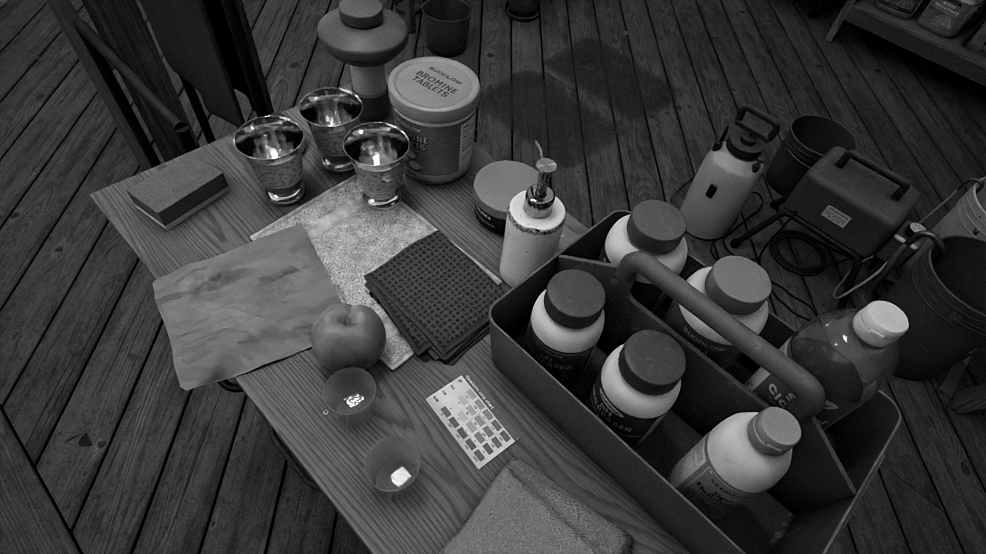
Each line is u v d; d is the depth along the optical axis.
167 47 1.137
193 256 0.729
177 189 0.748
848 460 0.603
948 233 1.827
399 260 0.731
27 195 1.841
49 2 1.246
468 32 2.673
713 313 0.524
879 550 1.443
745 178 1.781
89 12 1.309
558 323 0.564
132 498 1.341
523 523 0.553
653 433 0.643
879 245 1.703
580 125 2.345
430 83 0.769
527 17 2.778
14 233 1.749
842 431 0.648
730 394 0.572
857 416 0.627
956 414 1.701
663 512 0.559
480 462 0.607
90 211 1.827
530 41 2.679
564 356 0.590
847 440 0.641
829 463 0.525
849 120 2.553
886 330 0.467
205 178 0.765
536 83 2.483
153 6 1.064
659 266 0.549
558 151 2.229
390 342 0.679
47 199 1.840
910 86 2.772
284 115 0.826
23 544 1.265
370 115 0.901
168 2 0.987
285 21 2.574
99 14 1.268
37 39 2.317
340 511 0.566
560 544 0.545
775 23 3.016
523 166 0.813
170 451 1.413
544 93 2.446
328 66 2.408
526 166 0.813
